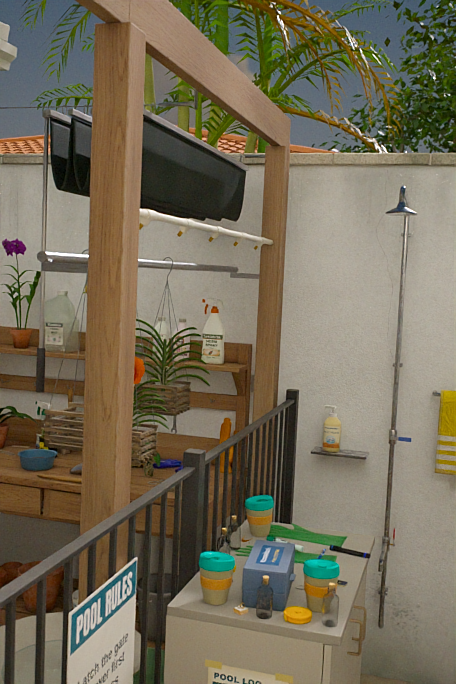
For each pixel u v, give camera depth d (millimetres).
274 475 3146
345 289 3342
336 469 3408
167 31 1941
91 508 1788
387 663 3403
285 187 3210
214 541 2390
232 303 3493
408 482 3321
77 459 3525
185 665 1927
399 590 3365
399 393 3306
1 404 3880
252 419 3292
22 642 2327
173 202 2634
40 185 3732
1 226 3809
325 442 3329
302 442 3444
